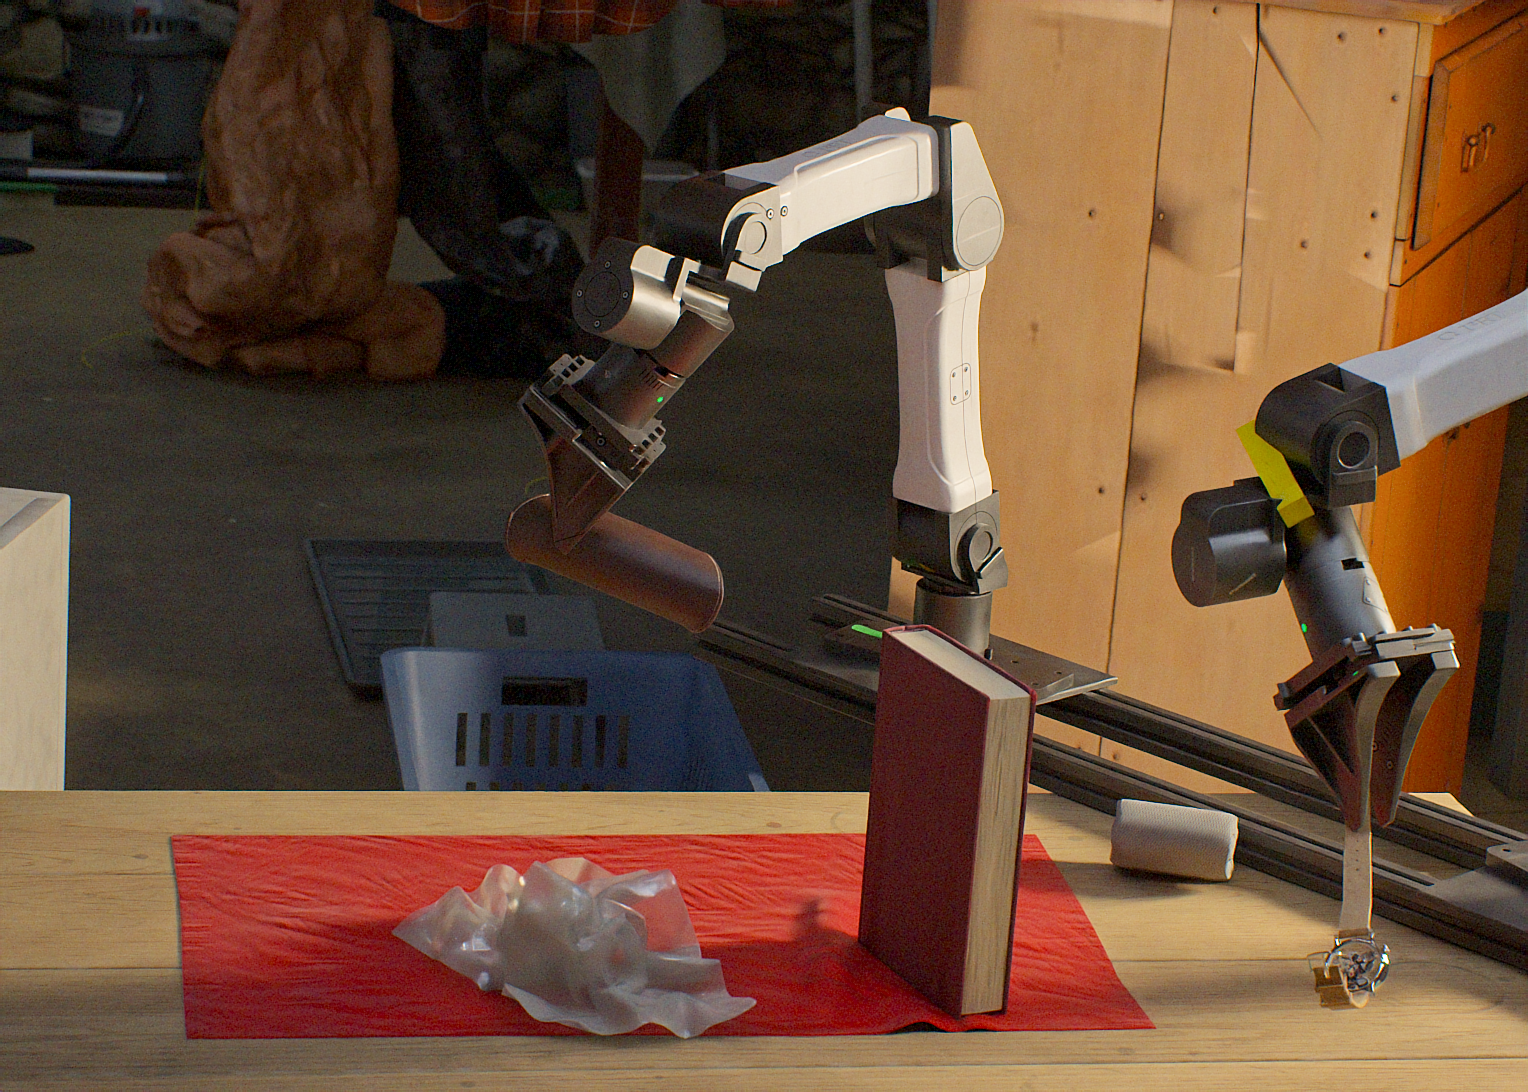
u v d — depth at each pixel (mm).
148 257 8399
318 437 7024
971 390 3015
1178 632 4236
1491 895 2692
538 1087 2355
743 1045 2439
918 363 2989
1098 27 4110
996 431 4258
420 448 7000
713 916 2647
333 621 5853
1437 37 4007
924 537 3044
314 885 2650
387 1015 2443
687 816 2838
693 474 6960
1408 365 2472
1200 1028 2519
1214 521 2441
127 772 5237
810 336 8112
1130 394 4192
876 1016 2497
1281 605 4186
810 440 7259
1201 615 4222
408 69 7215
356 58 7201
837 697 3095
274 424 7092
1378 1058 2494
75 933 2539
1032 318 4212
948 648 2542
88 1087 2309
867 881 2600
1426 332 4246
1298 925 2712
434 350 7477
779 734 5587
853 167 2843
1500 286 4670
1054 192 4170
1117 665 4270
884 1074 2411
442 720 4950
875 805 2583
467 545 6325
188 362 7504
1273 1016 2547
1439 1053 2507
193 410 7148
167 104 9114
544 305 7537
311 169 7213
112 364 7445
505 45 9632
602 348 7575
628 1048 2422
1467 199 4231
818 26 9738
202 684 5620
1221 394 4155
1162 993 2572
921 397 2998
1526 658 5480
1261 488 2472
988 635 3101
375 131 7235
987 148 4186
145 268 8290
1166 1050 2480
